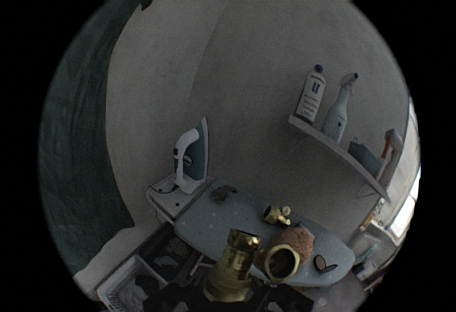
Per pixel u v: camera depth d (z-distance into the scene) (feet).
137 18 0.322
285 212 1.221
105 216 0.710
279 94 1.290
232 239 0.406
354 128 0.943
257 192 1.798
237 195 1.533
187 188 1.316
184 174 1.447
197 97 1.710
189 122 1.892
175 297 0.181
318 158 1.307
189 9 0.655
